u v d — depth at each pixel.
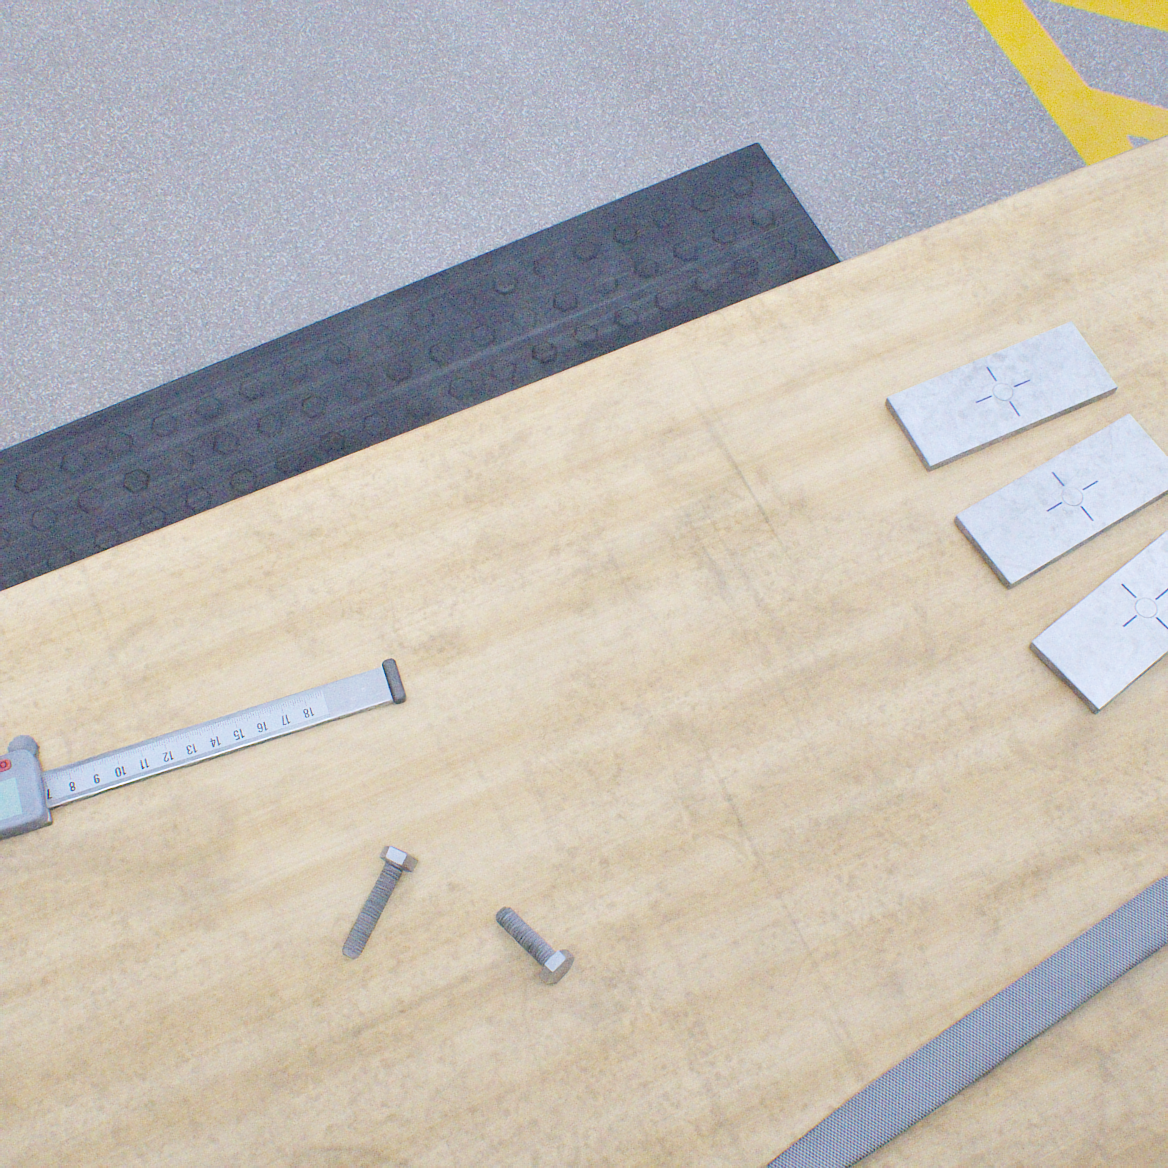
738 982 0.677
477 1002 0.673
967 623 0.746
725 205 1.952
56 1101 0.655
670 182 1.966
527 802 0.709
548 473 0.777
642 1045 0.666
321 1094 0.657
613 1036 0.668
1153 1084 0.661
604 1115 0.655
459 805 0.708
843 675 0.735
